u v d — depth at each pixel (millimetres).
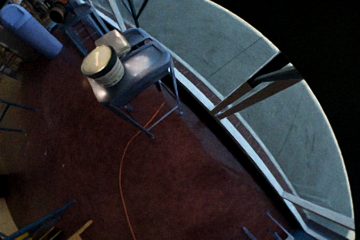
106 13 1187
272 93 330
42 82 983
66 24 330
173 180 922
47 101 938
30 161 738
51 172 774
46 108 918
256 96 410
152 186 893
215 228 835
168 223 822
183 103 1076
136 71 284
